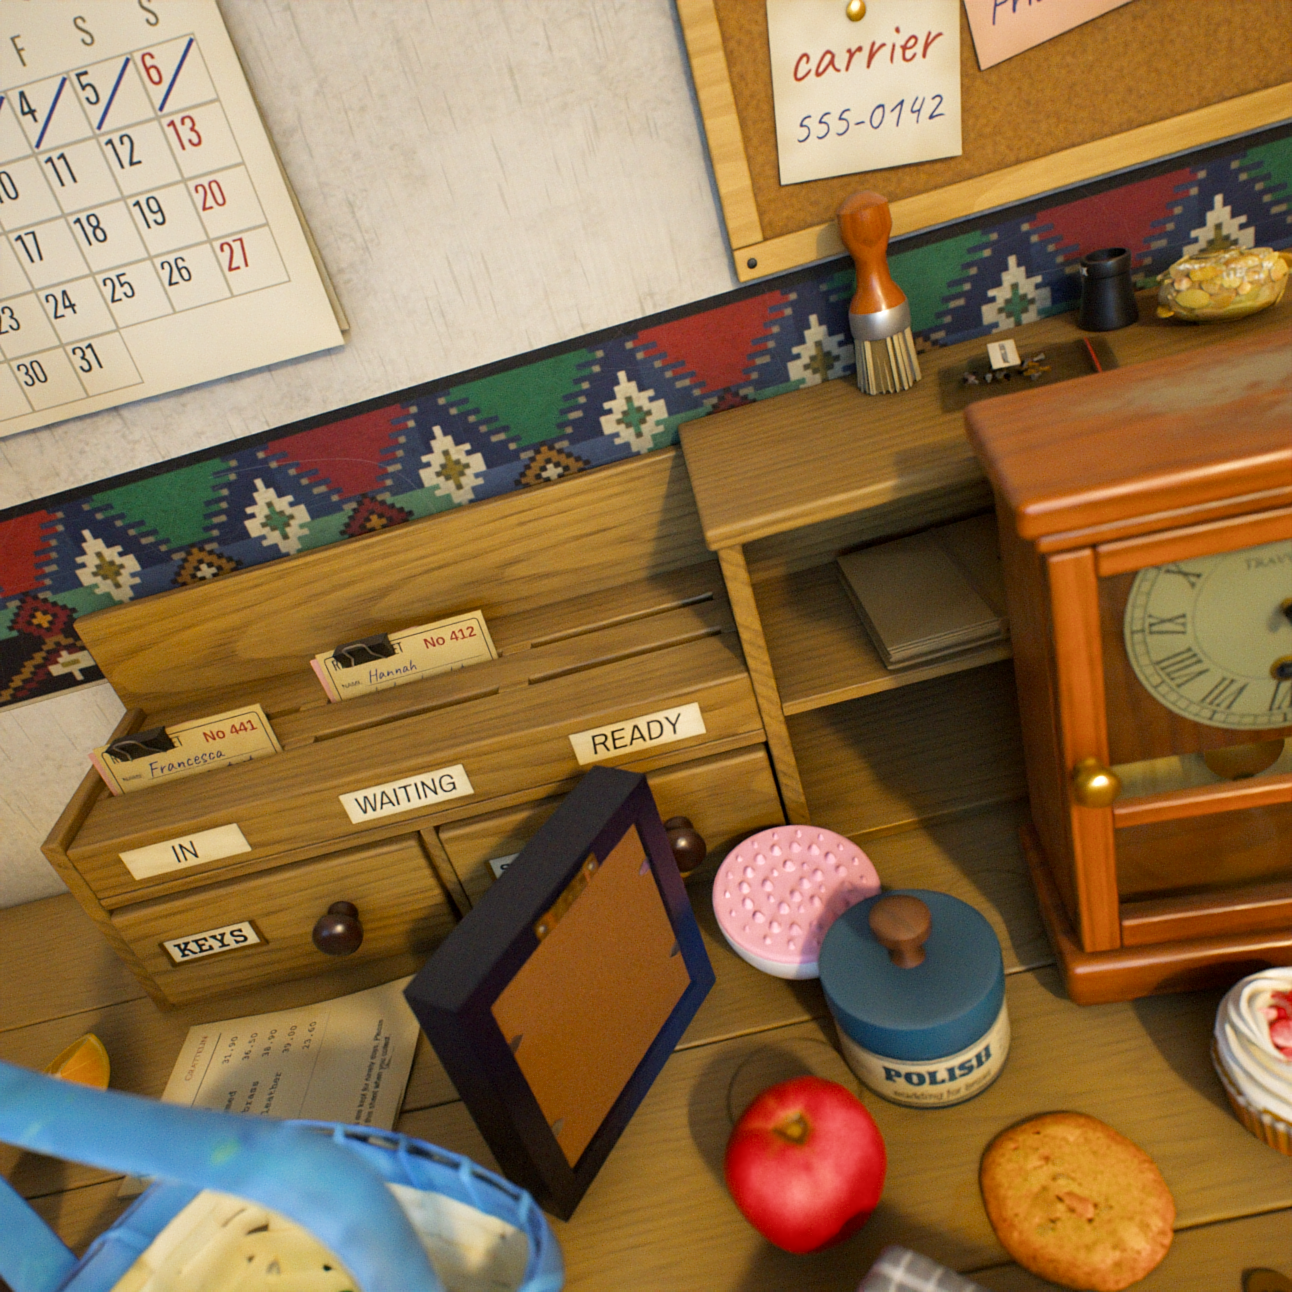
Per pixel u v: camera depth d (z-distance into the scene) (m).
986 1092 0.473
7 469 0.649
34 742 0.748
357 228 0.590
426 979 0.425
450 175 0.579
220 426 0.642
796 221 0.589
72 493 0.658
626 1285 0.446
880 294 0.565
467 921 0.446
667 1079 0.524
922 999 0.454
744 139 0.567
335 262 0.598
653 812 0.504
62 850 0.597
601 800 0.489
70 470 0.651
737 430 0.607
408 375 0.632
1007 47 0.548
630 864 0.498
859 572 0.634
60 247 0.580
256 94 0.555
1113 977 0.472
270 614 0.681
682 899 0.532
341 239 0.592
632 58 0.555
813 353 0.636
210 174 0.564
